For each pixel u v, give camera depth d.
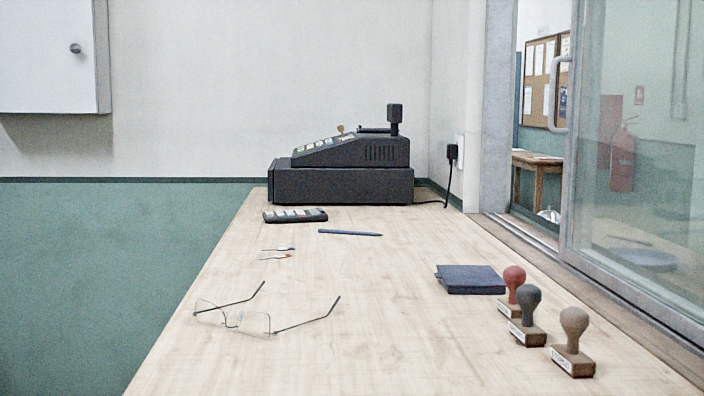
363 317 0.898
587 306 0.956
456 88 1.821
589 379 0.705
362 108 2.209
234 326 0.838
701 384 0.695
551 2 6.604
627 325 0.877
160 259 2.235
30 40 1.970
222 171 2.209
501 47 1.663
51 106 2.000
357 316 0.902
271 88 2.181
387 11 2.171
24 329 2.239
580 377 0.706
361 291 1.020
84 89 1.999
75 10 1.967
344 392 0.668
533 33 7.133
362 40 2.179
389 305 0.952
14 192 2.174
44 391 2.273
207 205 2.220
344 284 1.057
